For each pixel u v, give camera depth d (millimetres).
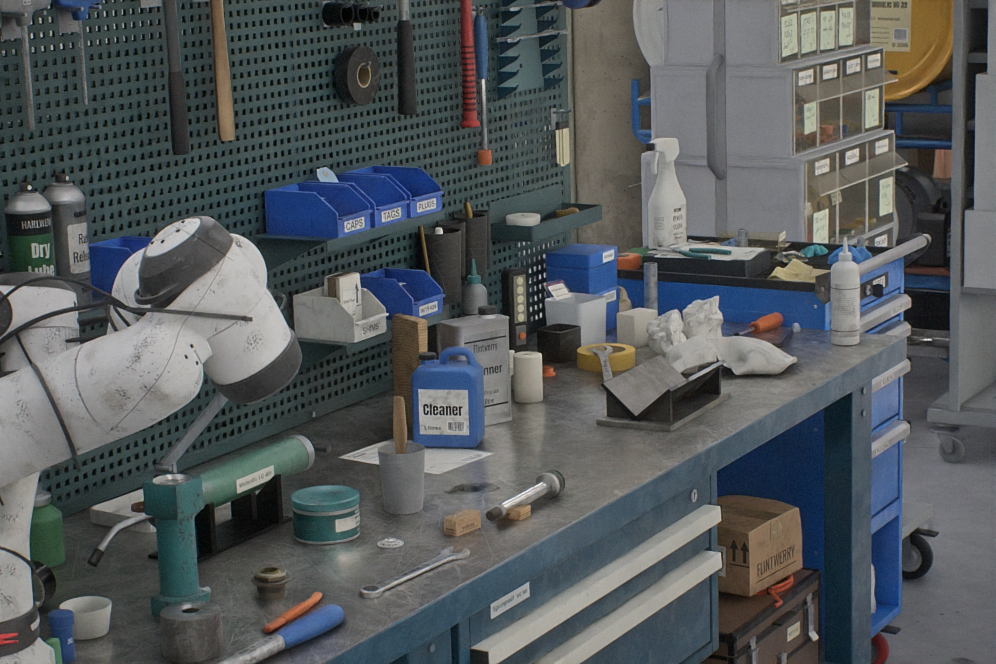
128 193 3362
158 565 3044
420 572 2965
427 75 4084
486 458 3553
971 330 6788
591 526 3233
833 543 4305
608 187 8081
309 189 3723
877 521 4843
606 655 3382
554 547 3136
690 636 3652
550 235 4342
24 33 3101
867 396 4296
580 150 8121
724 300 4582
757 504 4222
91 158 3282
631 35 7960
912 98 11789
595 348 4161
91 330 3345
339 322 3708
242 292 2309
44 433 2308
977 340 6849
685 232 4917
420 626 2830
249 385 2341
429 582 2933
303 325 3747
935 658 5097
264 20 3630
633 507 3351
